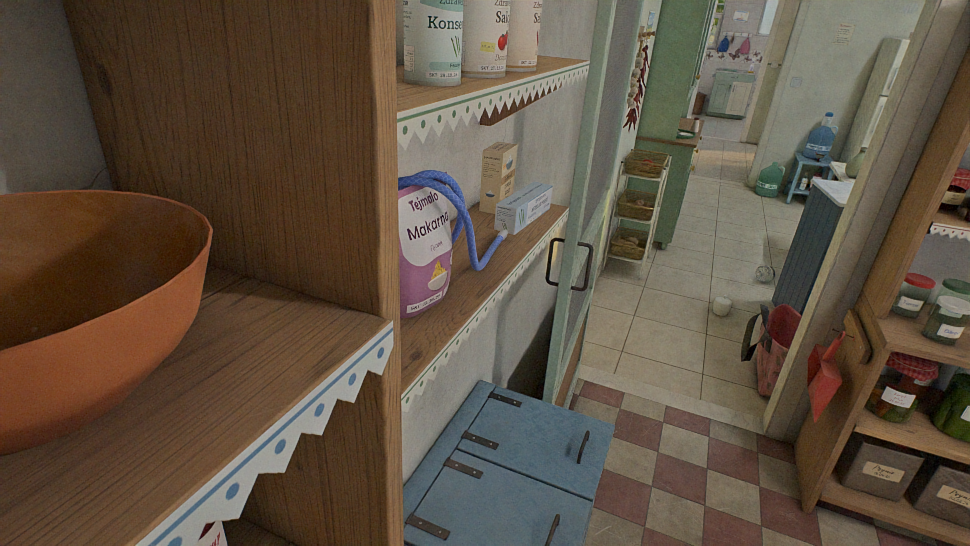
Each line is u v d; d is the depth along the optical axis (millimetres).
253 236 417
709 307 3398
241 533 595
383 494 484
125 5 376
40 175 419
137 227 358
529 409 1532
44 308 345
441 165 1066
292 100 349
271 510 581
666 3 3502
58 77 415
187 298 276
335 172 359
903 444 1752
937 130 1660
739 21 9582
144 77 397
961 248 1805
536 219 1201
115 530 228
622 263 3918
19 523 228
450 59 646
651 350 2922
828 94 5306
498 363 1813
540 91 873
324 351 351
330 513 534
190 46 367
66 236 355
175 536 243
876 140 1824
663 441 2302
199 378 319
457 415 1492
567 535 1172
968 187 1658
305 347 353
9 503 237
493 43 737
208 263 454
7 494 241
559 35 1597
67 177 437
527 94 817
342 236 379
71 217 355
